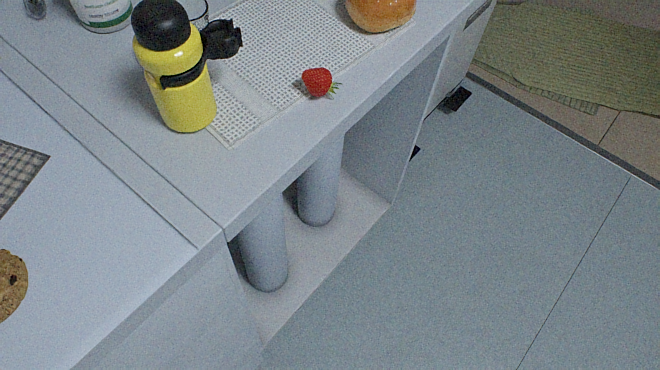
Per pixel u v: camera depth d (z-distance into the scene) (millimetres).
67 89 570
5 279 430
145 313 456
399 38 643
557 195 1588
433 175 1608
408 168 1619
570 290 1413
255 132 544
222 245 505
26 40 610
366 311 1352
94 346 416
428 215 1526
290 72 597
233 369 980
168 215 487
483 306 1375
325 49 621
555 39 1987
